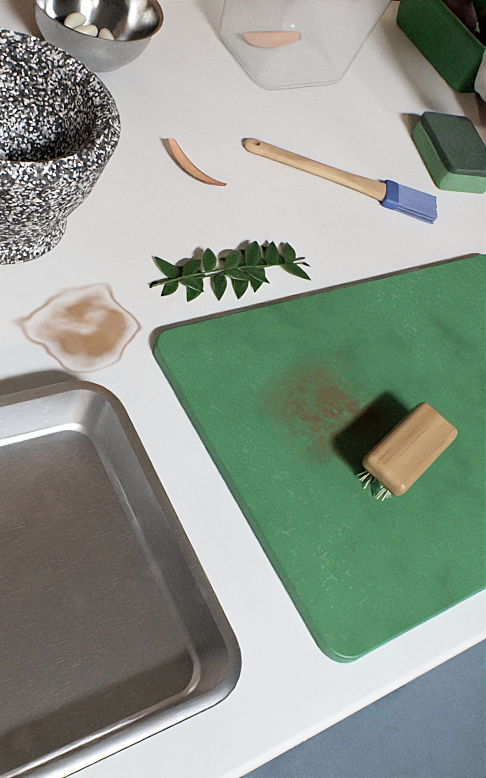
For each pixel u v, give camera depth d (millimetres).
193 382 613
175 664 498
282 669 519
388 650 551
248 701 501
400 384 681
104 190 719
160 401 609
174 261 697
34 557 509
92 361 609
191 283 677
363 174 857
